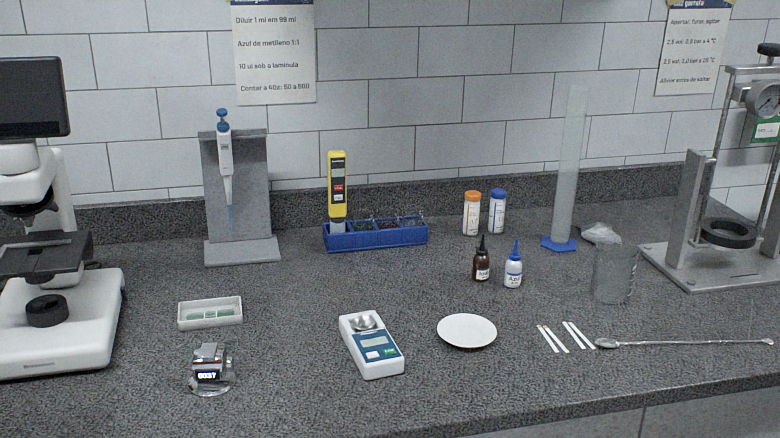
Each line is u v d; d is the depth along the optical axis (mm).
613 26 1466
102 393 969
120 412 935
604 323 1154
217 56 1299
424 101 1433
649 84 1543
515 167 1548
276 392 979
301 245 1386
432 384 1002
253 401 961
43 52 1226
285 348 1073
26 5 1190
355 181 1469
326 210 1456
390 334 1113
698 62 1547
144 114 1311
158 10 1243
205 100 1327
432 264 1326
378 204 1479
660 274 1309
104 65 1259
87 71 1256
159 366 1027
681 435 1099
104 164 1331
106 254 1335
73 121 1285
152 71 1283
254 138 1298
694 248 1387
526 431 1014
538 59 1455
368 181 1476
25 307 1025
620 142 1586
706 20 1509
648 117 1577
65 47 1232
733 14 1522
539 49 1447
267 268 1299
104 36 1239
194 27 1269
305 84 1357
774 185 1746
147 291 1216
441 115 1455
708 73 1564
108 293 1113
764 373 1042
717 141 1228
